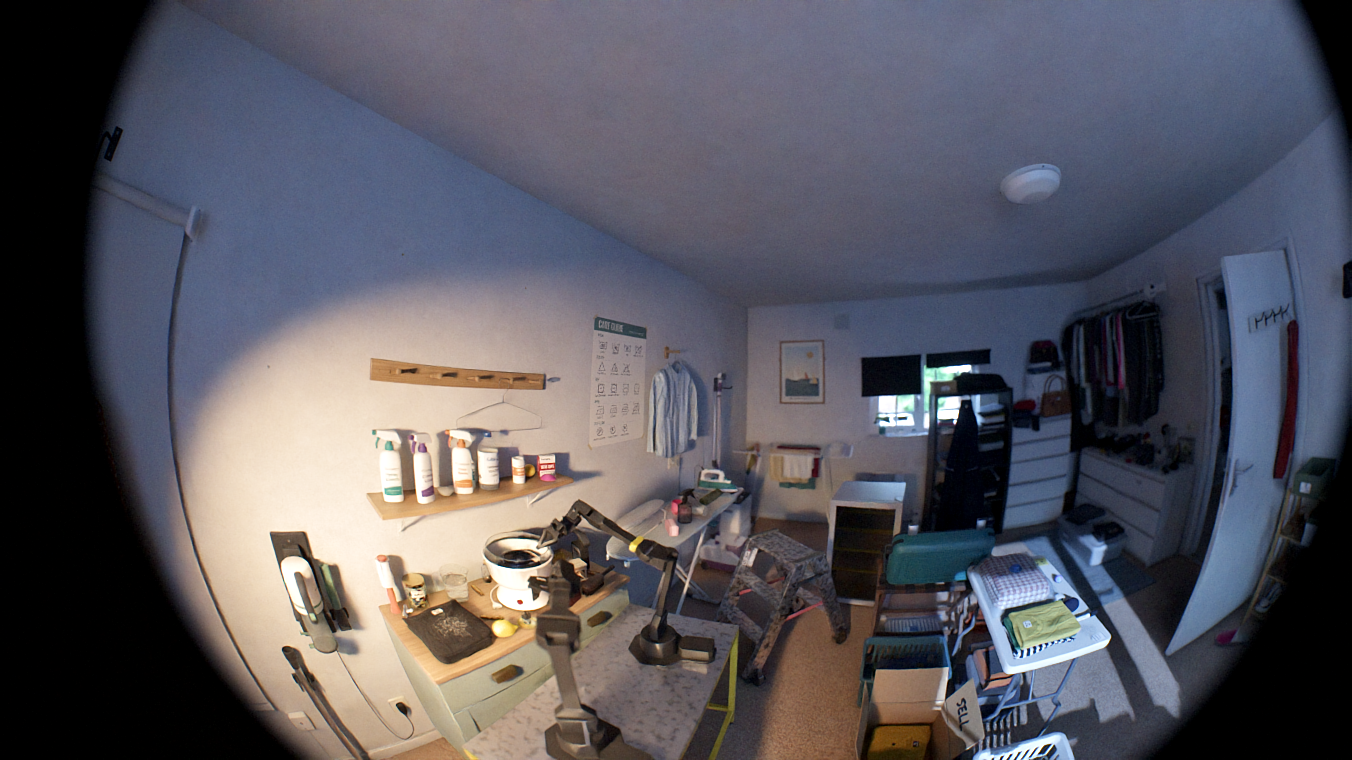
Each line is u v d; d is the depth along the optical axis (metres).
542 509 1.310
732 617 1.449
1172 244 1.321
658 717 0.490
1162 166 0.751
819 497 3.416
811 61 0.776
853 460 3.391
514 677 0.540
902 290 3.273
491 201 1.271
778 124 1.039
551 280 1.576
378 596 0.503
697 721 0.486
